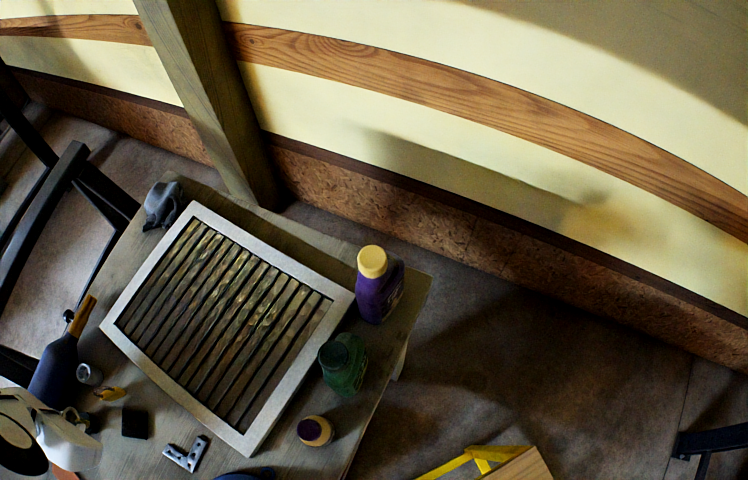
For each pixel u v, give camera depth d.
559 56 0.662
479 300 1.456
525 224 1.146
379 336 0.628
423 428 1.261
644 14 0.492
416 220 1.423
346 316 0.642
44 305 1.563
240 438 0.543
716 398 1.125
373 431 1.270
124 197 1.133
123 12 1.091
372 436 1.262
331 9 0.816
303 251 0.706
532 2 0.598
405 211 1.406
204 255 0.694
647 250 0.956
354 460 1.227
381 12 0.771
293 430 0.567
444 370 1.349
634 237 0.947
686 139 0.630
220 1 0.914
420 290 0.658
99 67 1.483
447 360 1.365
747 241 0.695
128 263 0.720
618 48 0.576
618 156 0.770
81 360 0.630
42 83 1.972
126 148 1.965
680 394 1.173
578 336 1.351
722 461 0.985
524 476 0.615
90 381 0.581
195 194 0.781
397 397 1.319
